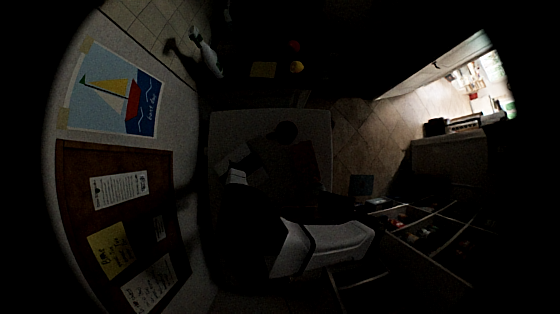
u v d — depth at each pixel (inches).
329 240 5.05
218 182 21.43
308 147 19.50
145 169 10.12
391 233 22.87
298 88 21.08
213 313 13.18
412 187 50.55
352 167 54.92
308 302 18.09
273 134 18.38
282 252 3.90
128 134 7.87
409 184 51.22
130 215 7.22
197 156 22.14
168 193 13.67
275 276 3.91
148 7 4.34
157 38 7.88
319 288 22.06
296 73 19.77
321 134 21.75
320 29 36.97
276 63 19.54
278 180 21.46
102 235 3.58
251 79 19.73
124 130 7.33
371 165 54.95
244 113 21.88
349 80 56.62
